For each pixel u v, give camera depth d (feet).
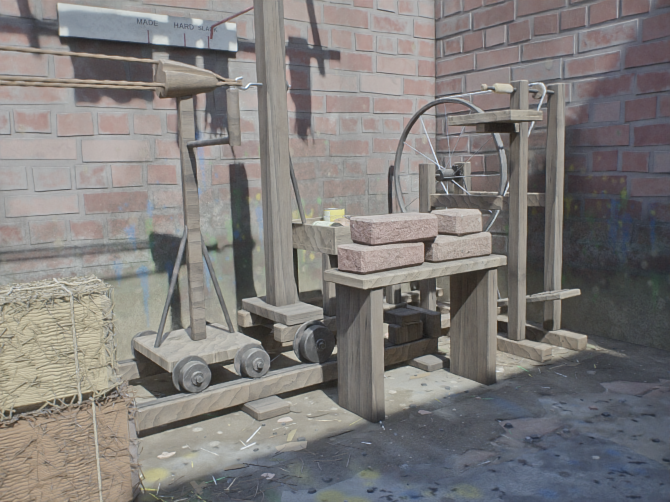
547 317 7.522
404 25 9.180
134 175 7.109
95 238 6.937
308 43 8.266
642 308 7.286
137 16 6.899
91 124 6.796
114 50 6.854
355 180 8.919
